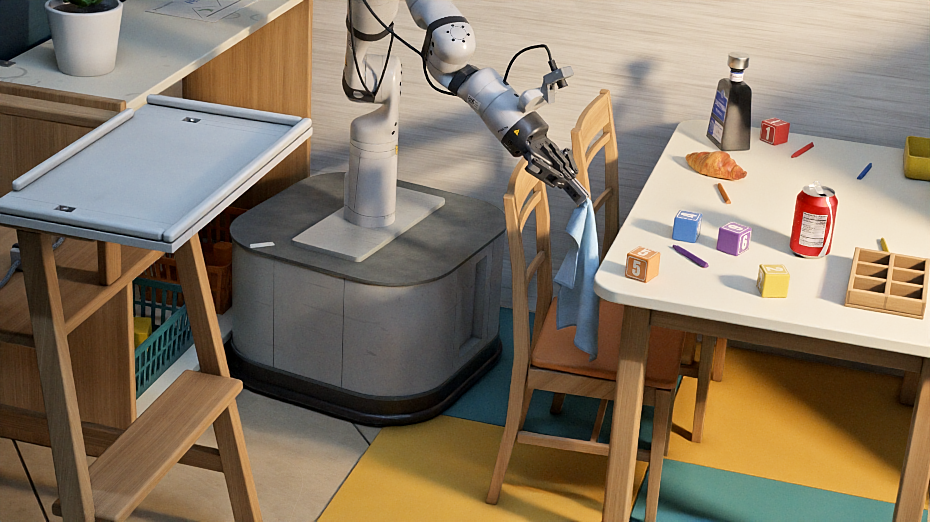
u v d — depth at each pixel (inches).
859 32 123.17
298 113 136.35
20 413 107.10
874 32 122.85
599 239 135.84
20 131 106.06
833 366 133.31
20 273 90.41
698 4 125.86
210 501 110.50
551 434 120.79
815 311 96.73
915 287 98.09
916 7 121.26
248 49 135.39
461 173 137.14
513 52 131.69
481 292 125.34
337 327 118.68
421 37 133.47
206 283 98.21
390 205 123.56
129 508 87.08
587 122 118.50
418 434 119.73
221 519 108.60
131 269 91.77
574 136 114.60
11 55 112.92
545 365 106.65
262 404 122.90
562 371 106.60
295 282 119.00
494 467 116.11
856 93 125.01
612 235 127.19
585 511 111.55
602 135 123.34
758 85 126.96
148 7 124.43
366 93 119.13
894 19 122.06
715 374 129.58
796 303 97.60
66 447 84.27
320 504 110.90
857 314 96.67
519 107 100.83
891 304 96.64
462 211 128.44
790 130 127.60
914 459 98.77
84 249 93.77
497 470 110.50
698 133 124.53
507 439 109.39
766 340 99.03
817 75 125.33
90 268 91.49
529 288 139.47
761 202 112.23
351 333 118.29
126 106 104.11
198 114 94.00
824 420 125.00
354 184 122.66
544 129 101.20
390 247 121.31
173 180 84.58
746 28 125.51
